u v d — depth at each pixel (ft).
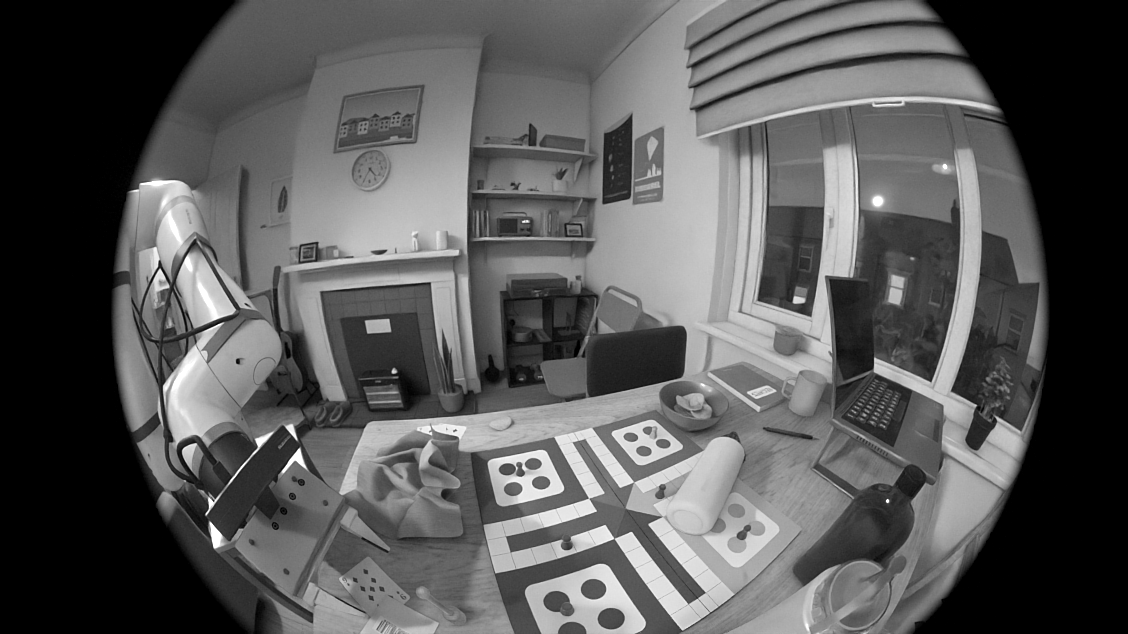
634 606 0.603
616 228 5.792
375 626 0.323
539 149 5.594
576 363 4.939
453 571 0.698
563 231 7.155
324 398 4.846
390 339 5.182
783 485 1.086
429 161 4.619
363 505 0.829
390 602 0.459
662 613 0.557
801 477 1.102
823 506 0.853
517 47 4.540
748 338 2.986
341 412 4.262
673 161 3.809
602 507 1.105
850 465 1.049
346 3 1.412
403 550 0.725
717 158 2.993
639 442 1.577
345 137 3.694
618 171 5.433
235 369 0.457
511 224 6.150
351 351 4.877
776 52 1.491
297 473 0.492
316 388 5.136
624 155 5.129
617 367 2.854
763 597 0.513
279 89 2.617
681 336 3.117
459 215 5.168
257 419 2.946
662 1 2.735
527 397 6.256
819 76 1.234
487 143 5.237
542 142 5.930
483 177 6.064
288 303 4.810
